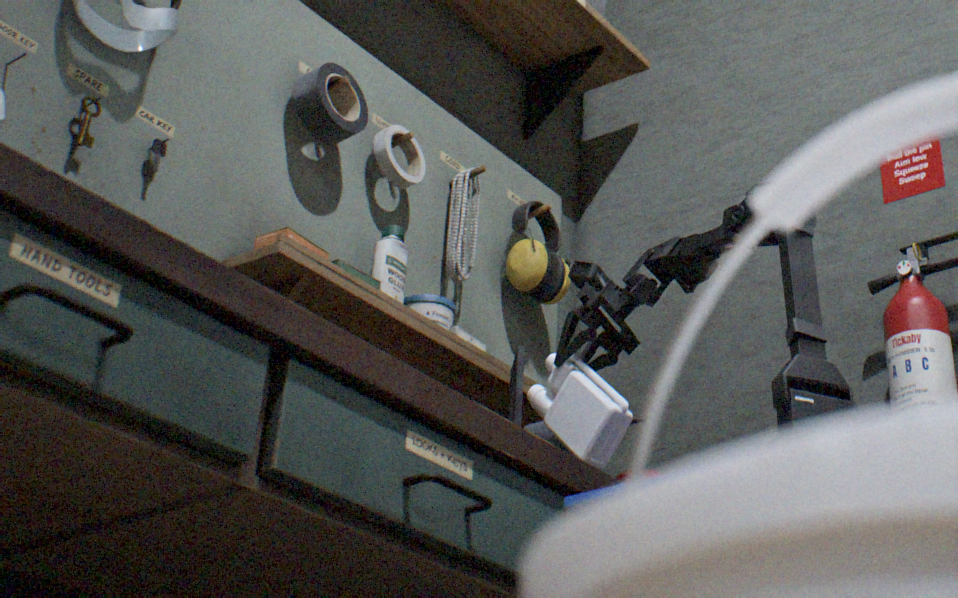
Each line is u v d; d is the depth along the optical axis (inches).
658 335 113.70
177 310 58.49
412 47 111.07
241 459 59.37
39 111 78.61
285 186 93.22
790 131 117.54
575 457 77.96
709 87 123.98
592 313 89.09
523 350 79.79
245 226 89.09
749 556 14.91
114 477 58.53
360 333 92.92
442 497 68.66
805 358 74.42
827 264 109.63
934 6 116.96
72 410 53.87
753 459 14.97
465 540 69.11
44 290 51.53
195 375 58.25
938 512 14.18
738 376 108.43
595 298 88.44
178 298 59.08
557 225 114.74
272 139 93.54
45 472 57.86
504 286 110.34
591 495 66.84
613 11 134.13
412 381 68.54
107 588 68.87
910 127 22.03
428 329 93.96
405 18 111.46
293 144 95.10
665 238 118.13
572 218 123.12
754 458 14.97
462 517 69.44
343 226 96.79
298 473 61.34
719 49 125.60
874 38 118.22
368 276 92.34
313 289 88.21
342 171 98.44
